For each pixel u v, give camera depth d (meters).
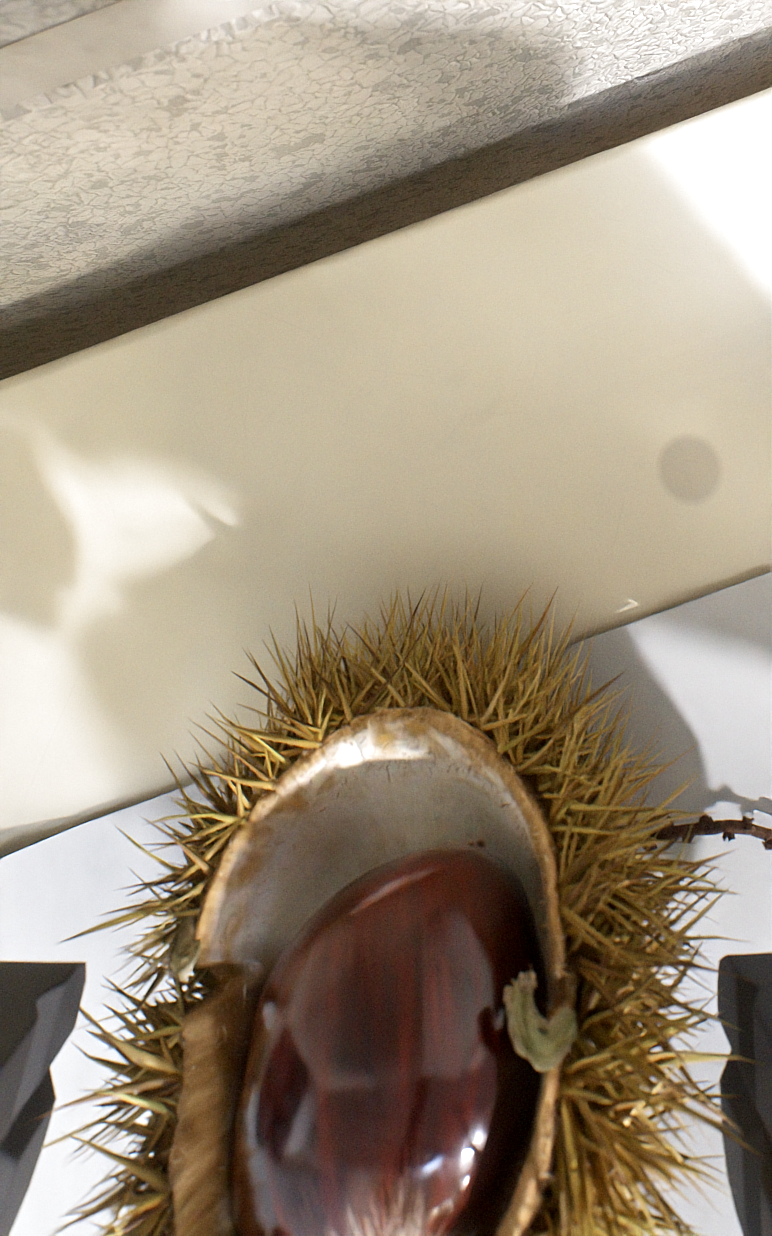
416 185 0.156
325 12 0.076
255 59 0.080
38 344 0.171
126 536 0.111
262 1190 0.058
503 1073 0.061
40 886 0.098
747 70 0.163
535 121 0.142
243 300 0.120
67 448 0.117
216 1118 0.064
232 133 0.097
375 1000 0.063
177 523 0.111
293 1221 0.056
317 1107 0.059
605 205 0.116
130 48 0.073
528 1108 0.061
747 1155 0.065
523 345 0.111
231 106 0.089
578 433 0.107
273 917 0.079
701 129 0.117
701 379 0.107
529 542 0.104
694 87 0.160
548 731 0.076
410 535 0.106
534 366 0.110
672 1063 0.064
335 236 0.174
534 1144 0.057
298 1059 0.062
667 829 0.089
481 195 0.188
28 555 0.113
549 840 0.069
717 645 0.096
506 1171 0.059
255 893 0.077
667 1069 0.066
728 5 0.118
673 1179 0.055
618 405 0.107
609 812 0.068
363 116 0.107
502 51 0.103
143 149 0.092
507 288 0.114
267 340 0.117
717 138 0.116
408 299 0.116
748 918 0.088
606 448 0.106
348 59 0.088
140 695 0.105
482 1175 0.058
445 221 0.119
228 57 0.078
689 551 0.101
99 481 0.114
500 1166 0.059
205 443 0.114
